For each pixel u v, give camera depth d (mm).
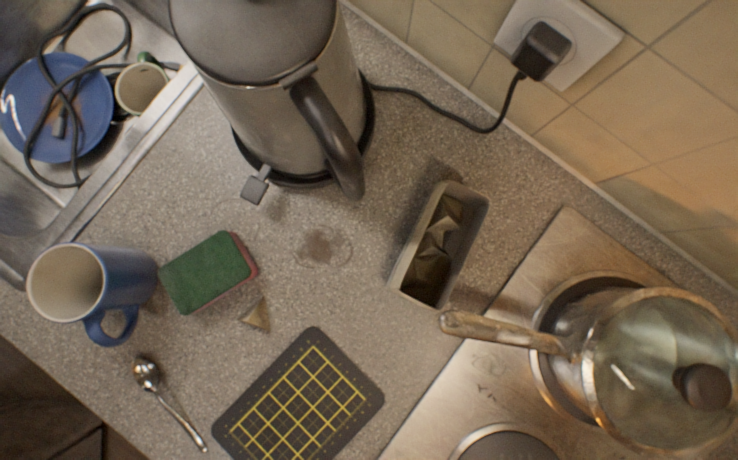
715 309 356
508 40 338
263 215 459
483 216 408
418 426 435
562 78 334
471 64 419
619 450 433
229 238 425
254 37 244
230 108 296
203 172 463
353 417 437
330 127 256
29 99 616
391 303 452
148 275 428
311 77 266
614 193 447
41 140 610
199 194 461
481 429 431
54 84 608
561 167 465
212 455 437
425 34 428
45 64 614
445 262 454
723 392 305
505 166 465
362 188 342
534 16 298
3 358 1331
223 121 469
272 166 417
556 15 284
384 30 475
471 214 459
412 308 451
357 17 480
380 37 478
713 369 308
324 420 437
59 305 379
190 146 466
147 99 593
